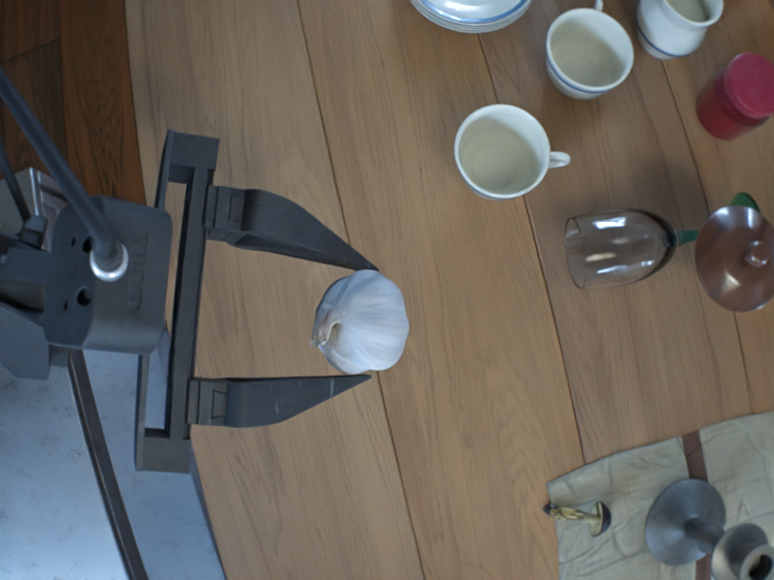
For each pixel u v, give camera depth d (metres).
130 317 0.190
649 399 0.633
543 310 0.645
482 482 0.632
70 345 0.190
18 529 0.631
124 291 0.189
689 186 0.651
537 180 0.589
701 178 0.651
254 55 0.679
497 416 0.637
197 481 1.161
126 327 0.189
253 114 0.673
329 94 0.672
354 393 0.644
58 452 0.638
